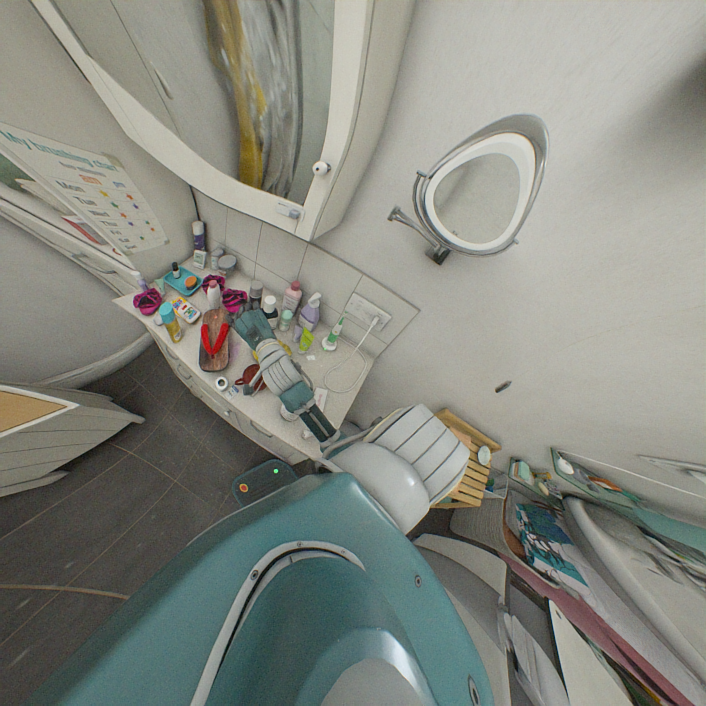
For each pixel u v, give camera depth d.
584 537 1.002
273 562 0.096
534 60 0.291
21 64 0.453
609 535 0.993
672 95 0.289
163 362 1.335
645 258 0.365
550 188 0.338
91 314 0.943
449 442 0.206
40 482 0.889
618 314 0.425
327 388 0.821
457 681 0.106
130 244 0.604
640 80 0.287
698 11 0.271
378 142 0.386
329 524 0.121
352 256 0.677
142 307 0.628
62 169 0.493
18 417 0.712
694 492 0.734
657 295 0.393
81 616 0.830
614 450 0.720
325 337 0.905
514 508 1.144
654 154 0.308
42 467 0.854
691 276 0.372
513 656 0.613
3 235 0.742
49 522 0.886
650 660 1.112
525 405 0.768
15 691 0.788
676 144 0.304
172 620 0.082
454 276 0.581
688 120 0.296
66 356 0.978
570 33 0.282
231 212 0.684
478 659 0.114
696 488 0.718
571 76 0.291
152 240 0.644
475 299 0.598
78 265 0.841
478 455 0.942
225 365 0.670
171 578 0.103
